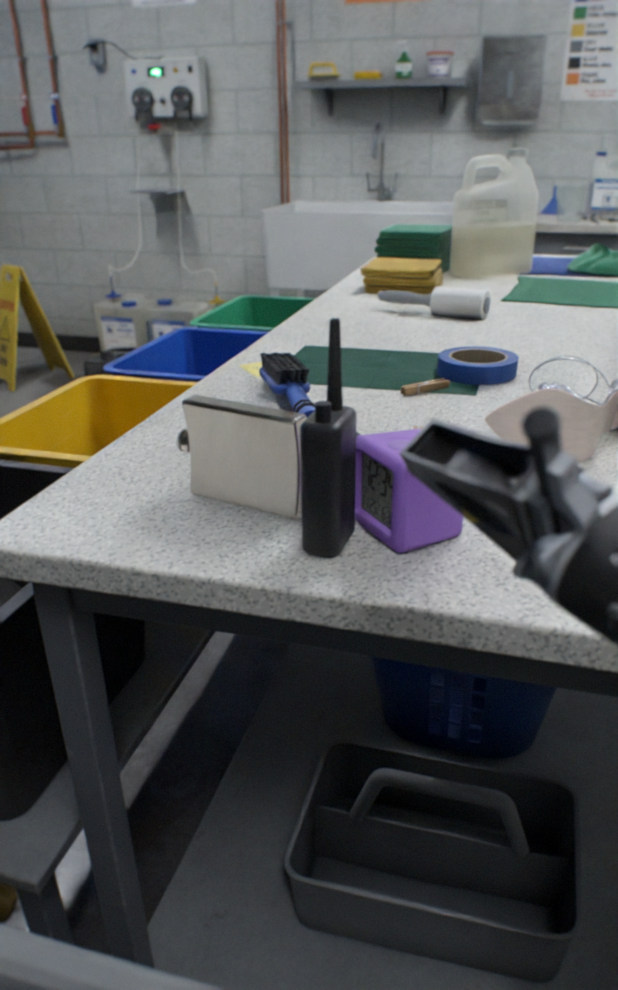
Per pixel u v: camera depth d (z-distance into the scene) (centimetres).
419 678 123.2
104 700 76.5
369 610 55.5
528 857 101.0
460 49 350.3
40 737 92.5
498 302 153.2
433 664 60.7
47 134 414.9
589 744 132.8
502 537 36.2
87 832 82.3
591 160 355.6
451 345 122.7
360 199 391.5
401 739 134.2
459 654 59.6
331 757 117.7
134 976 34.5
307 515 59.4
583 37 335.0
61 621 69.2
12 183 439.6
